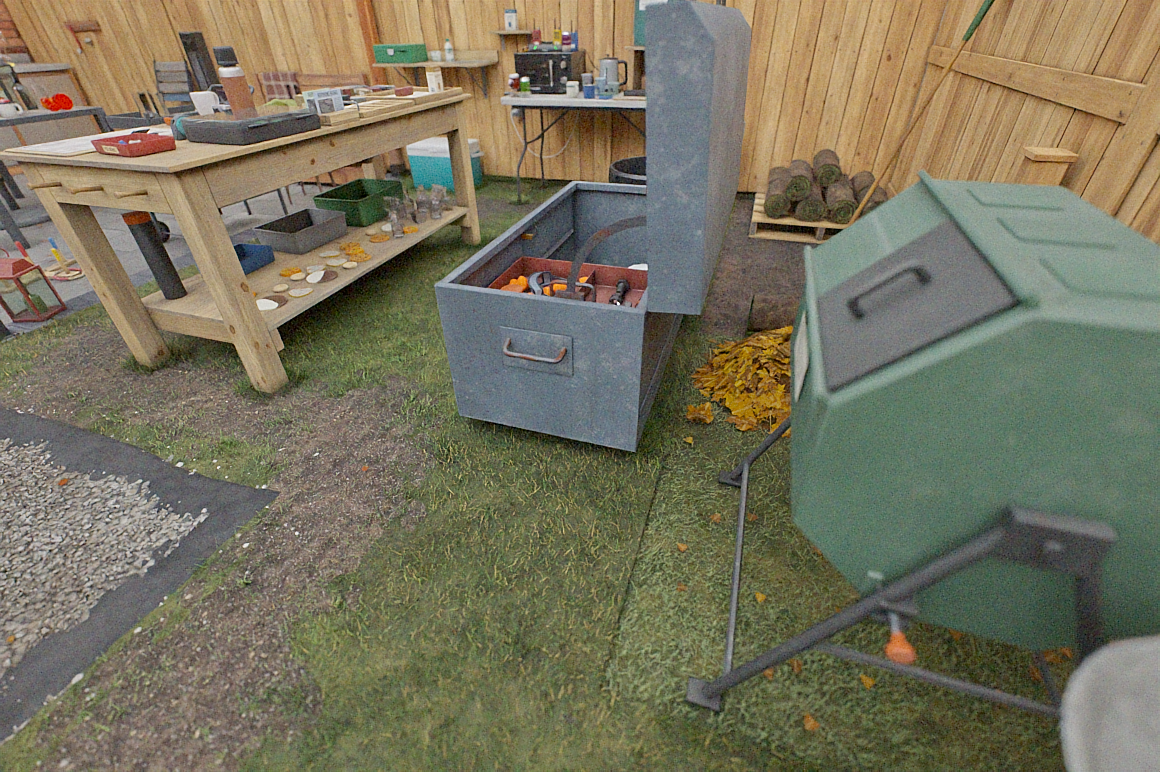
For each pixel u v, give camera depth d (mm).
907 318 663
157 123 2938
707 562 1353
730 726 1039
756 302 2280
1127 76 1403
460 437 1767
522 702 1073
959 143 2531
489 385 1613
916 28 3237
